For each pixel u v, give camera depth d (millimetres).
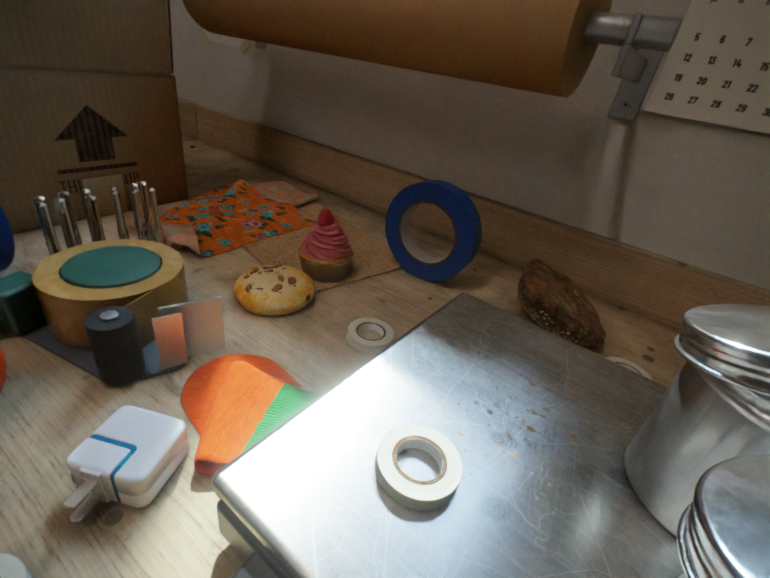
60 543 211
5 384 292
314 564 173
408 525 194
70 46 446
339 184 755
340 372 352
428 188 470
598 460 244
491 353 321
